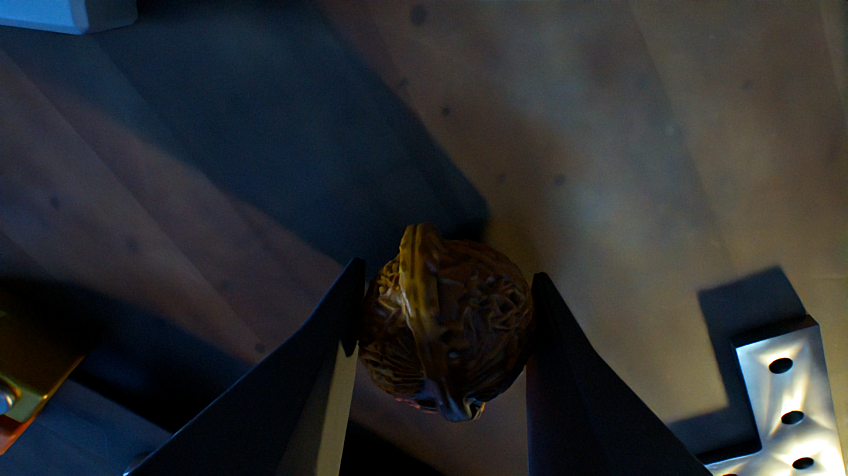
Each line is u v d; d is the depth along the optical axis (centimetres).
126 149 11.2
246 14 9.8
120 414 13.5
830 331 12.7
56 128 11.1
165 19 9.9
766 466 14.6
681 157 10.7
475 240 11.9
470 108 10.5
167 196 11.8
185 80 10.4
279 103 10.6
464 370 9.5
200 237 12.3
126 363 14.4
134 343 14.0
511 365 9.7
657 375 13.7
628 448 7.3
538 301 11.0
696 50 9.7
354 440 15.5
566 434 8.6
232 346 13.9
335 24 9.8
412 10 9.6
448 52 9.9
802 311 12.5
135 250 12.5
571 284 12.4
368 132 10.8
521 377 13.9
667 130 10.5
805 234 11.5
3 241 12.6
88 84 10.6
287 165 11.2
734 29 9.5
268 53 10.1
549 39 9.7
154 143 11.1
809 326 12.2
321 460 9.2
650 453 7.3
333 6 9.6
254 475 6.5
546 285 11.1
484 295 9.7
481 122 10.6
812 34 9.5
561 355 9.2
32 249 12.7
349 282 10.7
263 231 12.1
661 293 12.4
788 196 11.1
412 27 9.8
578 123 10.5
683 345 13.1
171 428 13.9
